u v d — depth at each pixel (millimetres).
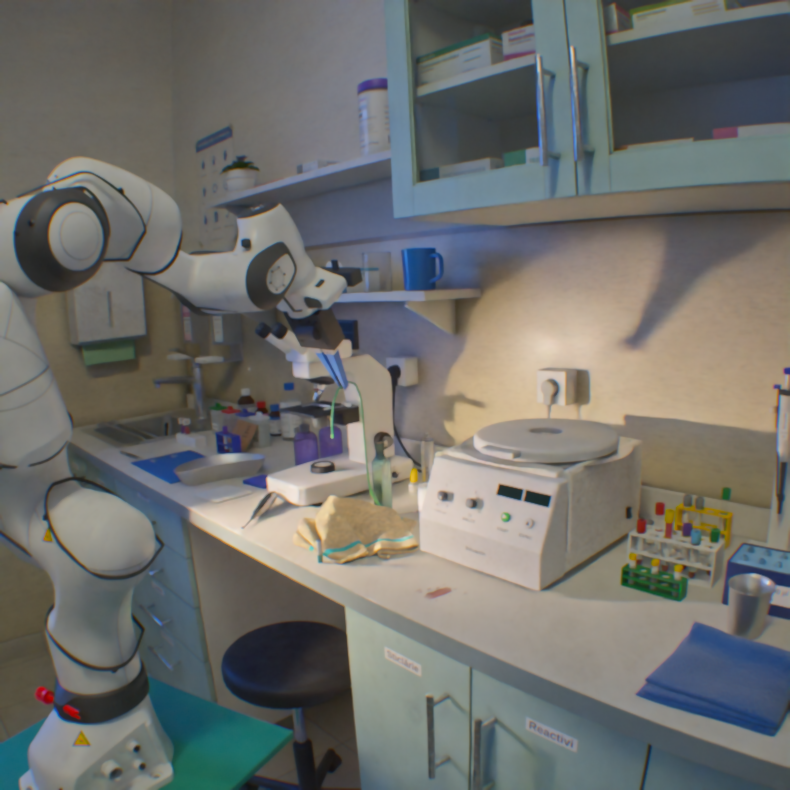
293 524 1341
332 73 1781
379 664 1068
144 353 2617
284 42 1924
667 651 788
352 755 1835
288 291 1049
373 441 1607
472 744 928
